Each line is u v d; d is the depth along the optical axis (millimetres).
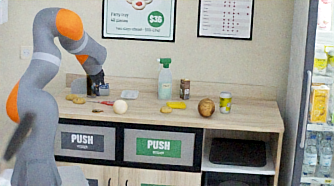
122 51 3675
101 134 3213
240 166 3254
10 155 1019
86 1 3619
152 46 3650
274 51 3587
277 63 3603
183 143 3182
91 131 3214
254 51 3599
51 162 2635
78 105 3343
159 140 3190
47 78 2638
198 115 3256
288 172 3251
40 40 2652
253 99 3628
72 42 2800
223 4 3533
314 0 2850
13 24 3697
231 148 3526
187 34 3612
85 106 3329
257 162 3314
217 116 3252
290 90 3434
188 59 3649
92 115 3170
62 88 3769
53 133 2598
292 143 3181
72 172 2847
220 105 3302
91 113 3204
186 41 3623
